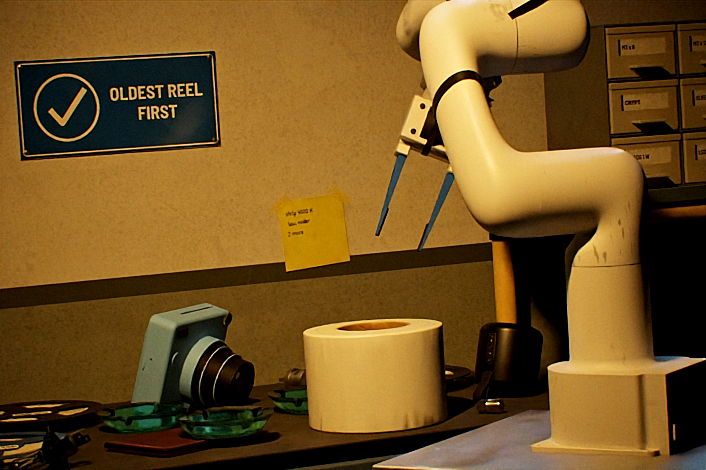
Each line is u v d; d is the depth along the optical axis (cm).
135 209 260.6
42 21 255.1
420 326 226.4
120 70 258.9
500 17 204.9
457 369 256.9
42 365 256.6
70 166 257.1
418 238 276.0
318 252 270.3
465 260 278.8
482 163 194.0
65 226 257.1
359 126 272.1
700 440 198.1
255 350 267.5
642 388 192.3
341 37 270.7
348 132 271.5
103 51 258.2
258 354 267.7
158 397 241.9
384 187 273.8
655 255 290.4
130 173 260.2
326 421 224.9
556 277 284.4
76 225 257.7
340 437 221.4
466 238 278.8
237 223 266.0
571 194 193.7
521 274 282.2
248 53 265.7
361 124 272.2
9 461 217.7
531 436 206.5
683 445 194.7
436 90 201.7
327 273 271.1
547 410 222.1
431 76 203.0
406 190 275.1
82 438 212.3
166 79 261.3
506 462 193.2
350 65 271.3
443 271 277.6
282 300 268.7
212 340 246.5
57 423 237.1
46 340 256.7
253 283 267.1
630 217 195.4
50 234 256.4
